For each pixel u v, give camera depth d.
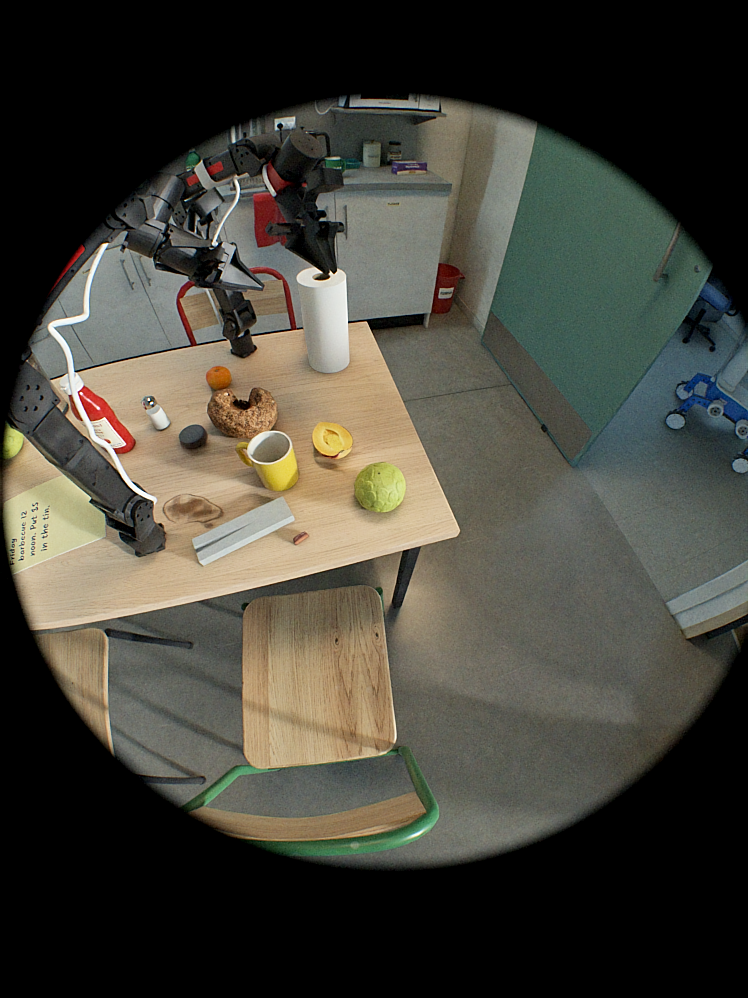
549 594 1.333
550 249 1.471
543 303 1.619
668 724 1.046
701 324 2.863
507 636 1.235
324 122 1.580
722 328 2.918
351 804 0.917
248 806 0.885
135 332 1.752
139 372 0.866
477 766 0.993
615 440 1.842
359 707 0.710
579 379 1.518
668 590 1.354
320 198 1.515
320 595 0.845
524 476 1.661
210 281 0.514
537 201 1.447
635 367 1.218
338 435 0.724
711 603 1.103
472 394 1.981
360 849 0.307
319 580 1.319
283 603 0.828
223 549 0.582
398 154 1.723
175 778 0.769
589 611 1.298
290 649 0.769
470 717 1.078
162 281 1.592
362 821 0.385
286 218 0.520
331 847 0.306
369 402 0.836
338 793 0.933
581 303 1.392
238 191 0.604
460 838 0.865
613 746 1.019
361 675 0.748
